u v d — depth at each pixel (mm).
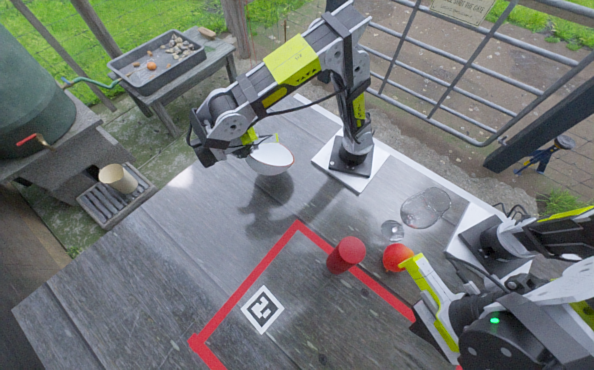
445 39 2568
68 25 2500
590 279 162
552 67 2366
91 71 2205
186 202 710
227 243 653
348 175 747
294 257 639
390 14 2788
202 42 1797
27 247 1202
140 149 1805
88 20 1602
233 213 696
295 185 744
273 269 623
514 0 1128
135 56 1624
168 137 1864
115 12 2669
